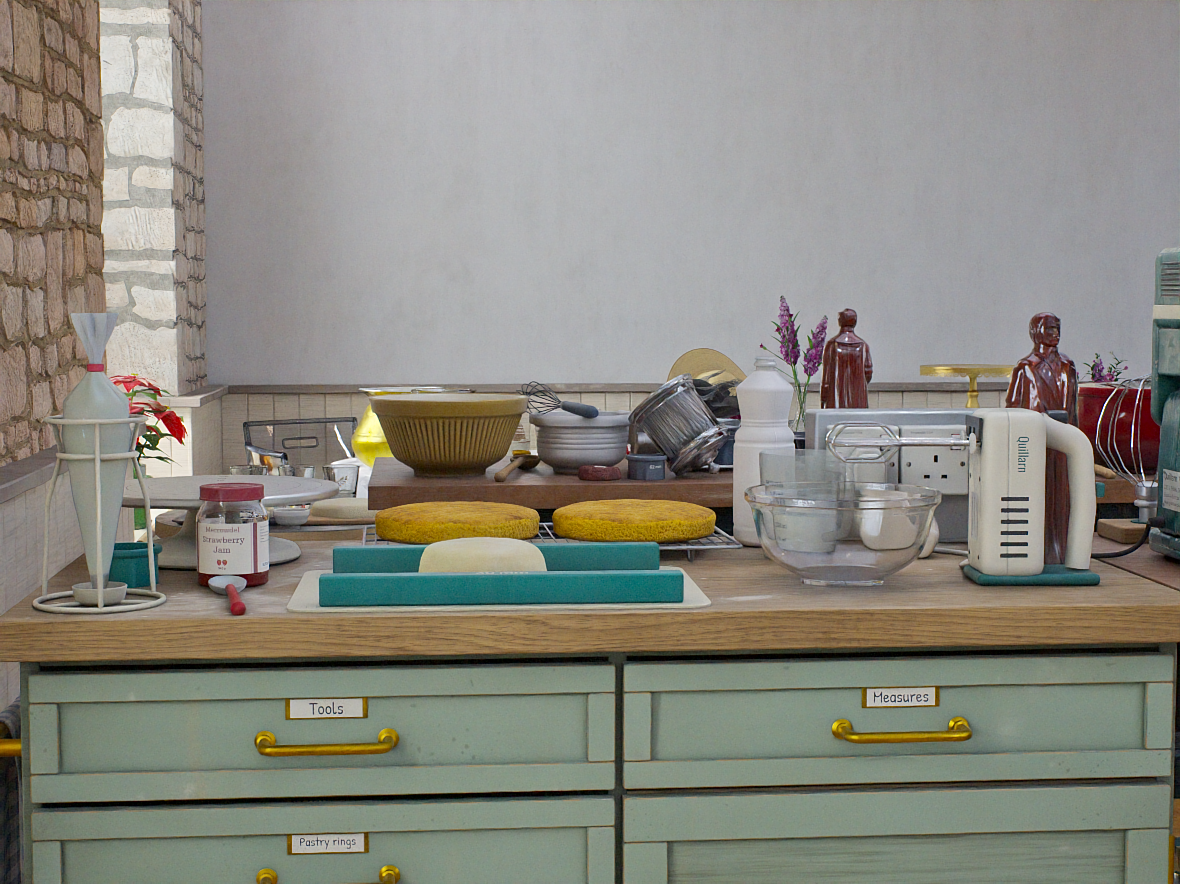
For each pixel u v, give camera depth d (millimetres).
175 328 6058
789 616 1855
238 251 6925
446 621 1824
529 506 3111
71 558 3914
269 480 2275
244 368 6959
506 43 6958
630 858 1883
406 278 6990
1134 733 1930
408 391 5333
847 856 1911
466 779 1862
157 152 5998
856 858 1912
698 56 7027
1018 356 7229
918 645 1870
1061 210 7201
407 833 1867
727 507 3194
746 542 2320
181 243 6208
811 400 7121
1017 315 7216
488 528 2166
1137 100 7196
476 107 6966
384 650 1820
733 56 7039
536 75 6977
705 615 1847
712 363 5828
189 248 6421
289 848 1856
